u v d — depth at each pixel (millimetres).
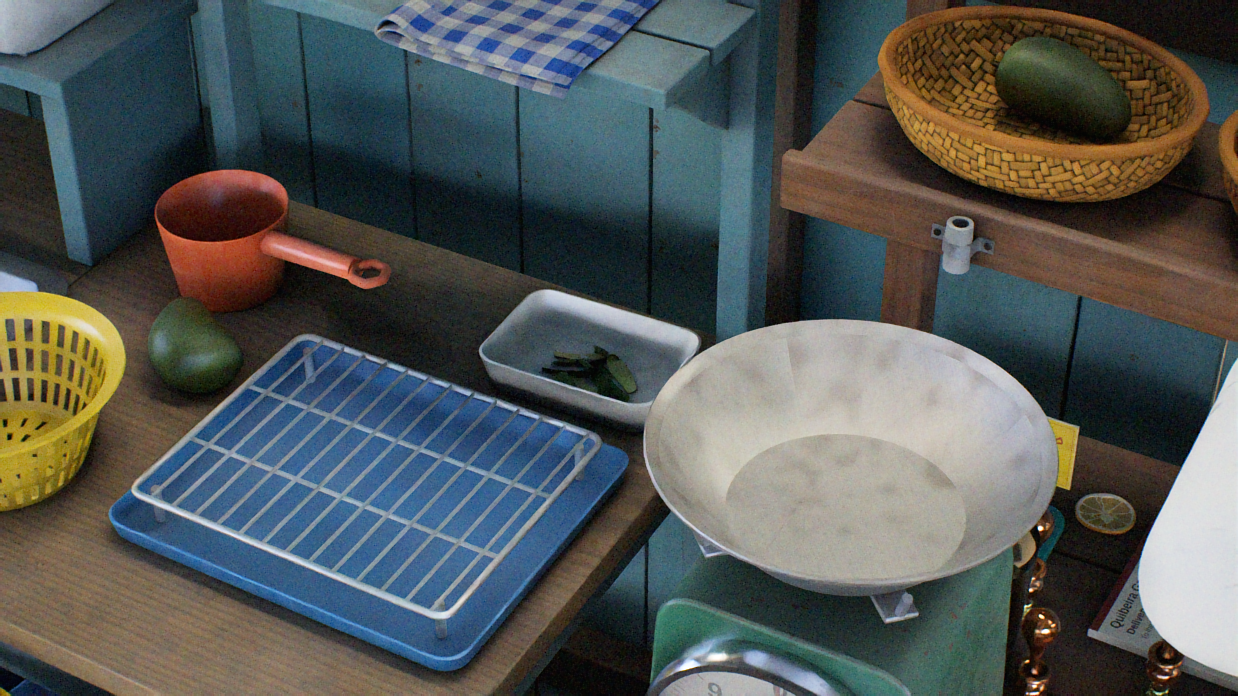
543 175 2097
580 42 1580
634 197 2054
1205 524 832
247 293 1927
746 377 1363
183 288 1937
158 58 1993
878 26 1815
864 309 1988
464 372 1867
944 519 1307
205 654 1584
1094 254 1353
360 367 1849
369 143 2191
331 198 2263
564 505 1718
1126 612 1582
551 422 1740
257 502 1719
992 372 1342
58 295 1795
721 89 1685
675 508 1233
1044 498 1243
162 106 2021
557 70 1552
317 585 1641
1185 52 1684
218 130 2025
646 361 1873
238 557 1666
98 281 1979
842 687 1273
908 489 1330
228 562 1661
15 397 1836
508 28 1601
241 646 1592
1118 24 1650
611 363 1865
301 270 1993
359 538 1685
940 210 1395
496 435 1725
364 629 1577
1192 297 1333
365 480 1742
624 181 2049
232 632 1604
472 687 1559
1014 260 1386
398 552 1672
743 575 1321
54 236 2040
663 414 1310
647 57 1581
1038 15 1505
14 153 2165
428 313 1938
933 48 1510
